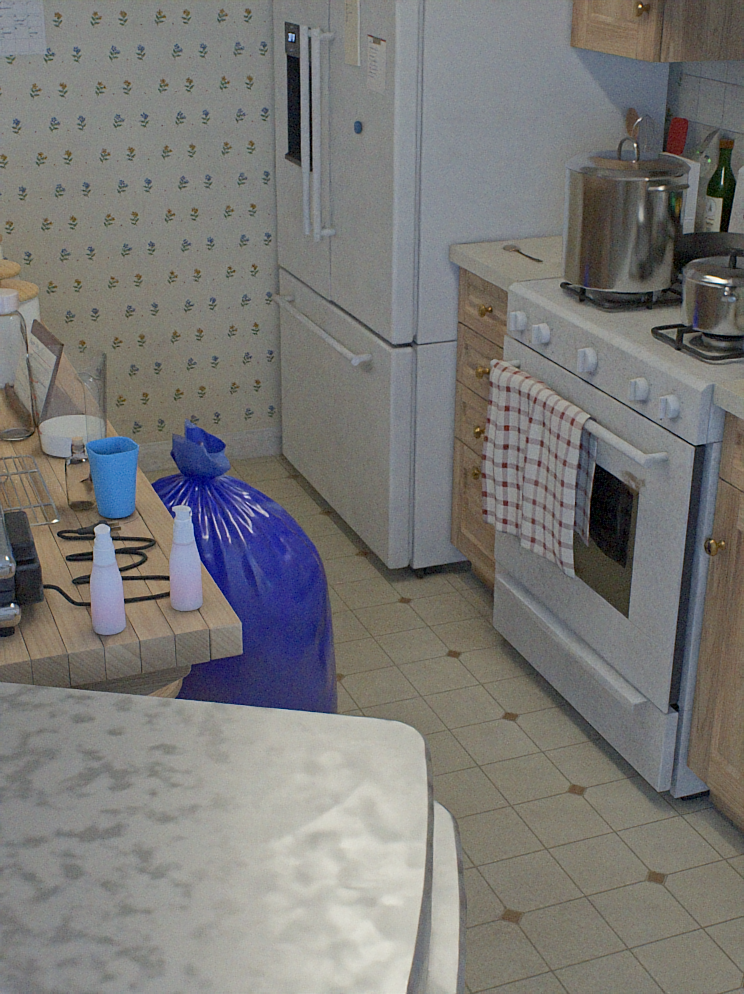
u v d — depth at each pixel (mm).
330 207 3831
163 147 4194
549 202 3555
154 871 1165
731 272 2625
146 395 4460
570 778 2990
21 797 1258
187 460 2948
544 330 3009
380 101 3393
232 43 4157
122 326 4349
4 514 1738
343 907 1126
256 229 4393
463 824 2840
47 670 1612
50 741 1341
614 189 2846
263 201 4368
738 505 2555
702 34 3118
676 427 2611
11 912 1117
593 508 3060
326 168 3804
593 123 3519
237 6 4124
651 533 2733
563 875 2695
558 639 3097
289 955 1074
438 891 1287
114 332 4346
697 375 2565
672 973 2453
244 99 4231
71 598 1709
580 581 3029
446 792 2940
